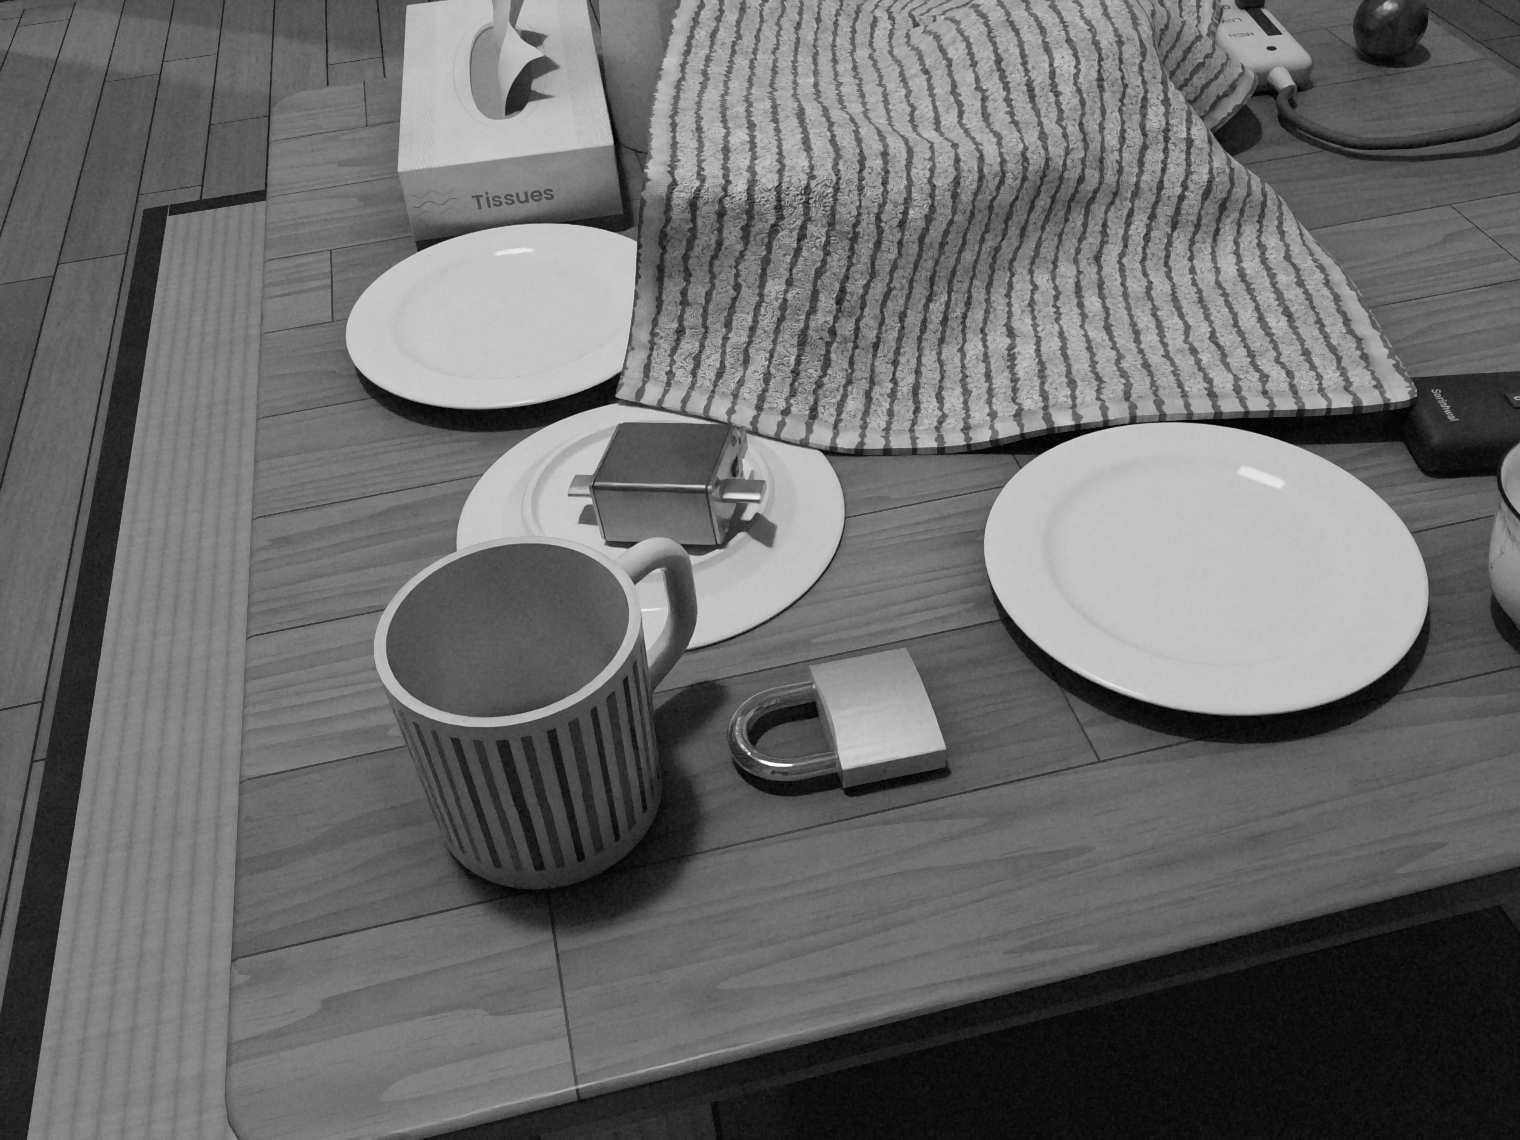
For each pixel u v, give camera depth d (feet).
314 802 1.644
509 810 1.422
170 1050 2.869
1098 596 1.770
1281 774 1.594
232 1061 1.411
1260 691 1.621
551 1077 1.378
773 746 1.666
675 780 1.637
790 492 1.965
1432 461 1.930
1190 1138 2.299
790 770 1.591
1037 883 1.508
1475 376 2.008
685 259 2.053
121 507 4.162
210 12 7.006
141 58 6.633
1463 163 2.574
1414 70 2.859
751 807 1.603
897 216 2.048
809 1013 1.412
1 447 4.437
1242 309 2.178
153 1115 2.769
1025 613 1.733
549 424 2.153
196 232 5.354
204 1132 2.737
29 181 5.770
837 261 2.023
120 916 3.113
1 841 3.299
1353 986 2.521
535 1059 1.393
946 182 2.081
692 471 1.819
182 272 5.142
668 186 1.987
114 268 5.214
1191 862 1.516
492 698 1.647
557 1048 1.400
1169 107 2.261
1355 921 1.492
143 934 3.076
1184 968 1.473
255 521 2.026
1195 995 2.523
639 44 2.634
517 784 1.392
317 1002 1.452
